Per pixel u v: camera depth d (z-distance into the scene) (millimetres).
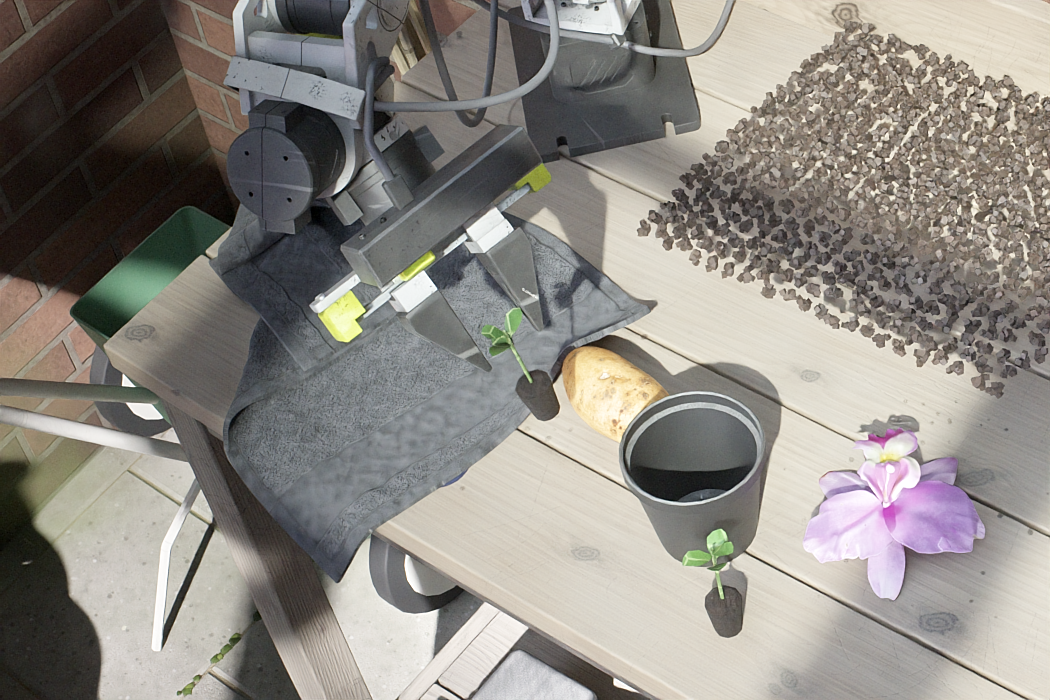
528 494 1444
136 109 2438
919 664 1347
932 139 1572
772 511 1429
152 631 2413
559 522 1428
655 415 1391
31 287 2394
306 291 1550
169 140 2505
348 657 1872
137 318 1562
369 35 1233
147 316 1563
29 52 2259
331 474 1451
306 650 1815
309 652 1820
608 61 1664
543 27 1609
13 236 2340
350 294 1285
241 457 1465
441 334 1309
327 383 1505
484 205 1268
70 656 2391
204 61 2436
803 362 1512
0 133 2266
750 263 1498
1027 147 1645
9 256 2346
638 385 1443
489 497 1443
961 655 1350
